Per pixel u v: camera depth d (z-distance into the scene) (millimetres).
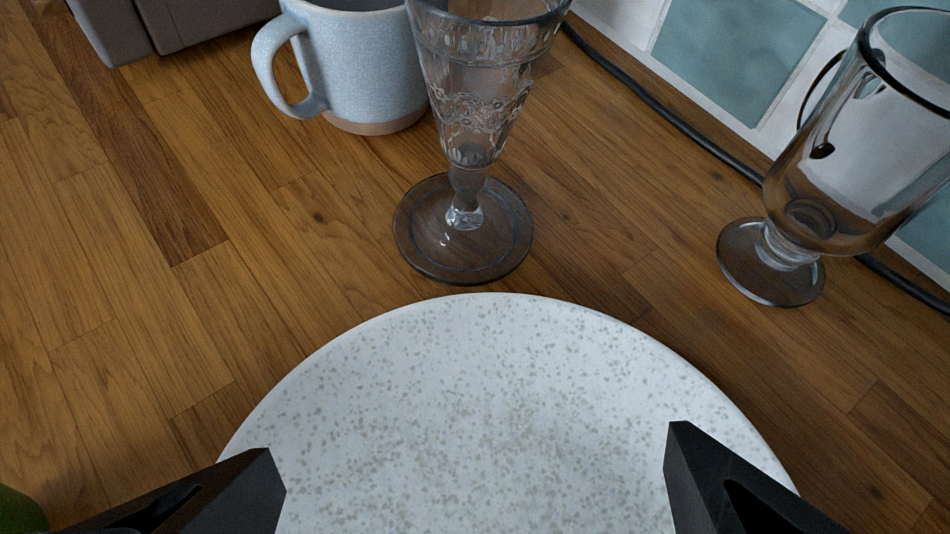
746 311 313
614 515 241
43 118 356
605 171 364
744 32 358
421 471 246
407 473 245
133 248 308
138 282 297
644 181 361
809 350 302
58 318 283
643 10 411
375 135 356
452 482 244
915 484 266
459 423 259
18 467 244
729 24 363
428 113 382
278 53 406
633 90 405
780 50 345
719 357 296
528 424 261
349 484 240
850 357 301
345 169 350
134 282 297
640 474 251
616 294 313
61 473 244
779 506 100
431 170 354
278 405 242
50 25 406
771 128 376
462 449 252
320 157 354
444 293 306
